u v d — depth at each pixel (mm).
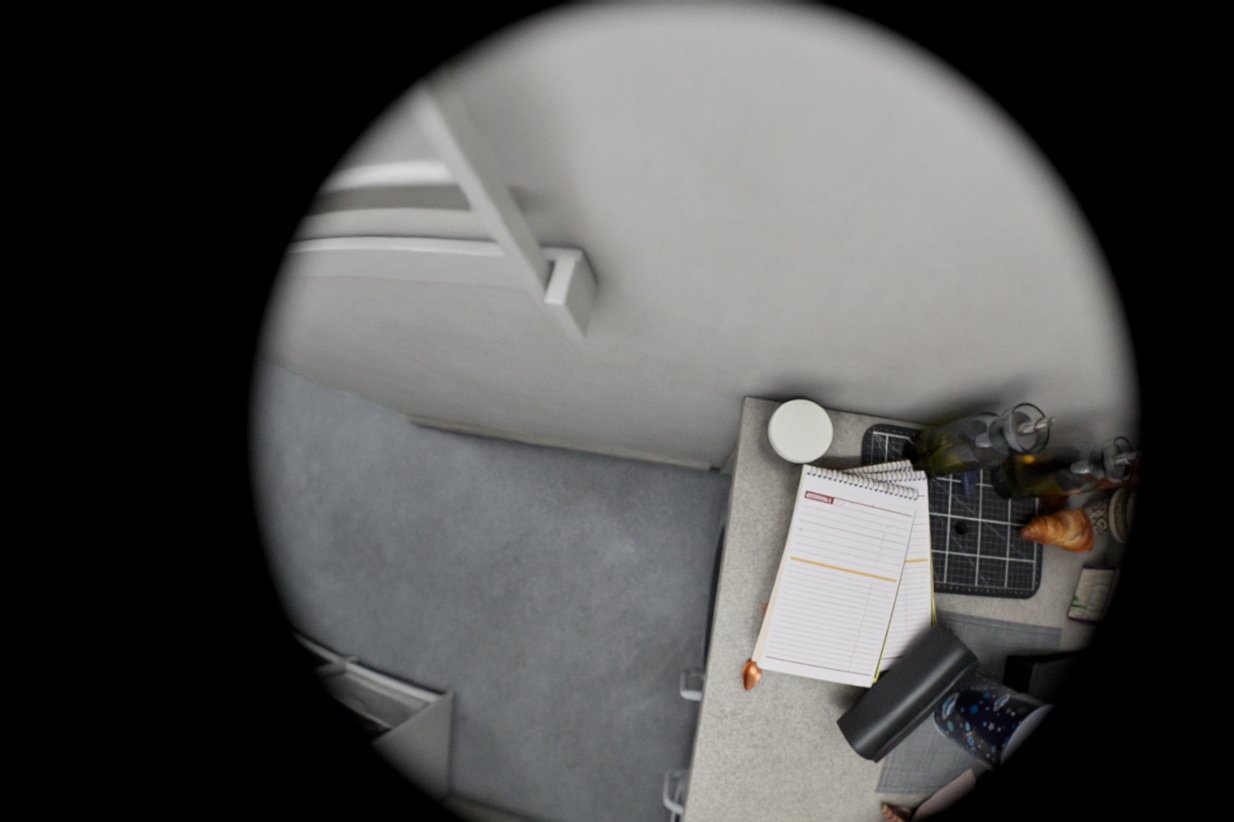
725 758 454
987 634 485
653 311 354
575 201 229
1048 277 214
